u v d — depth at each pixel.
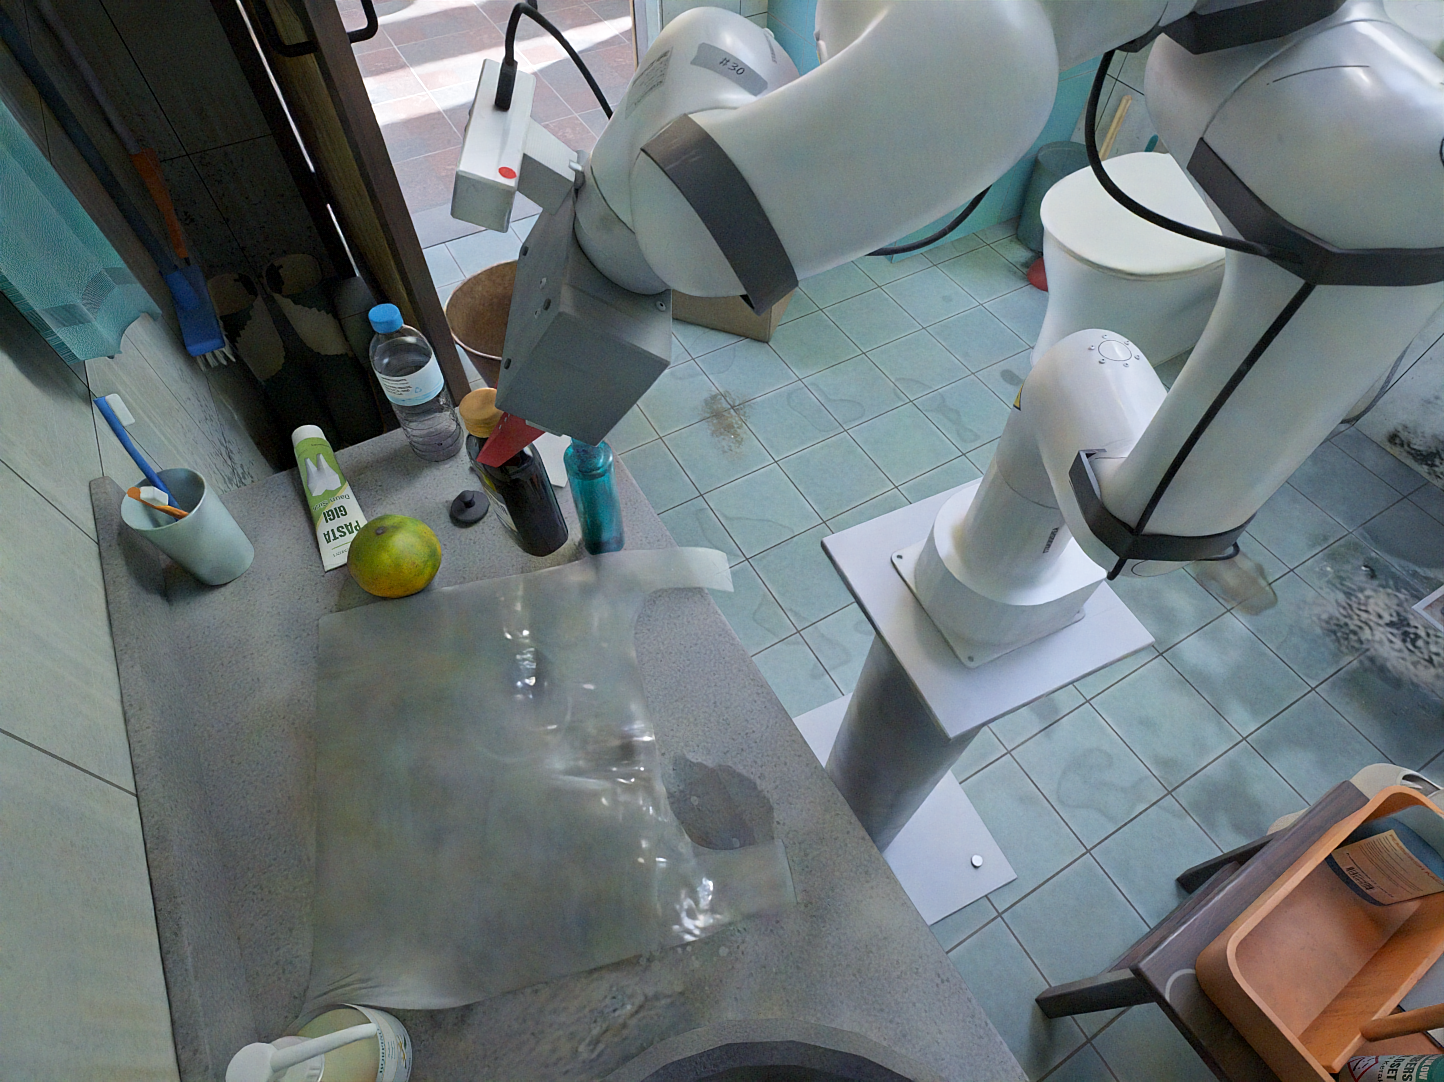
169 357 1.204
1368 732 1.454
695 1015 0.539
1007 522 0.578
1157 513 0.394
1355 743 1.442
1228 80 0.309
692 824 0.612
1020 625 0.643
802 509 1.737
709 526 1.708
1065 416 0.472
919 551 0.727
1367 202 0.263
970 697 0.649
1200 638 1.563
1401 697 1.495
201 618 0.711
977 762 1.414
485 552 0.755
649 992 0.546
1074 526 0.457
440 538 0.764
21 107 1.047
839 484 1.779
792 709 1.469
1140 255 1.546
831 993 0.547
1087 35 0.294
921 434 1.869
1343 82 0.273
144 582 0.685
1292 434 0.338
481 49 2.971
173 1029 0.473
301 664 0.686
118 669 0.607
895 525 0.749
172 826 0.544
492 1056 0.524
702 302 2.013
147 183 1.499
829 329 2.081
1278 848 0.941
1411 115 0.258
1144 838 1.342
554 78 2.847
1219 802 1.378
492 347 1.937
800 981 0.551
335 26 0.925
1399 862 0.835
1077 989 1.063
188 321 1.300
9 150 0.741
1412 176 0.256
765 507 1.740
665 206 0.303
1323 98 0.275
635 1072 0.401
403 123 2.658
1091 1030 1.181
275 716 0.659
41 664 0.515
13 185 0.694
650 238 0.314
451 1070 0.519
